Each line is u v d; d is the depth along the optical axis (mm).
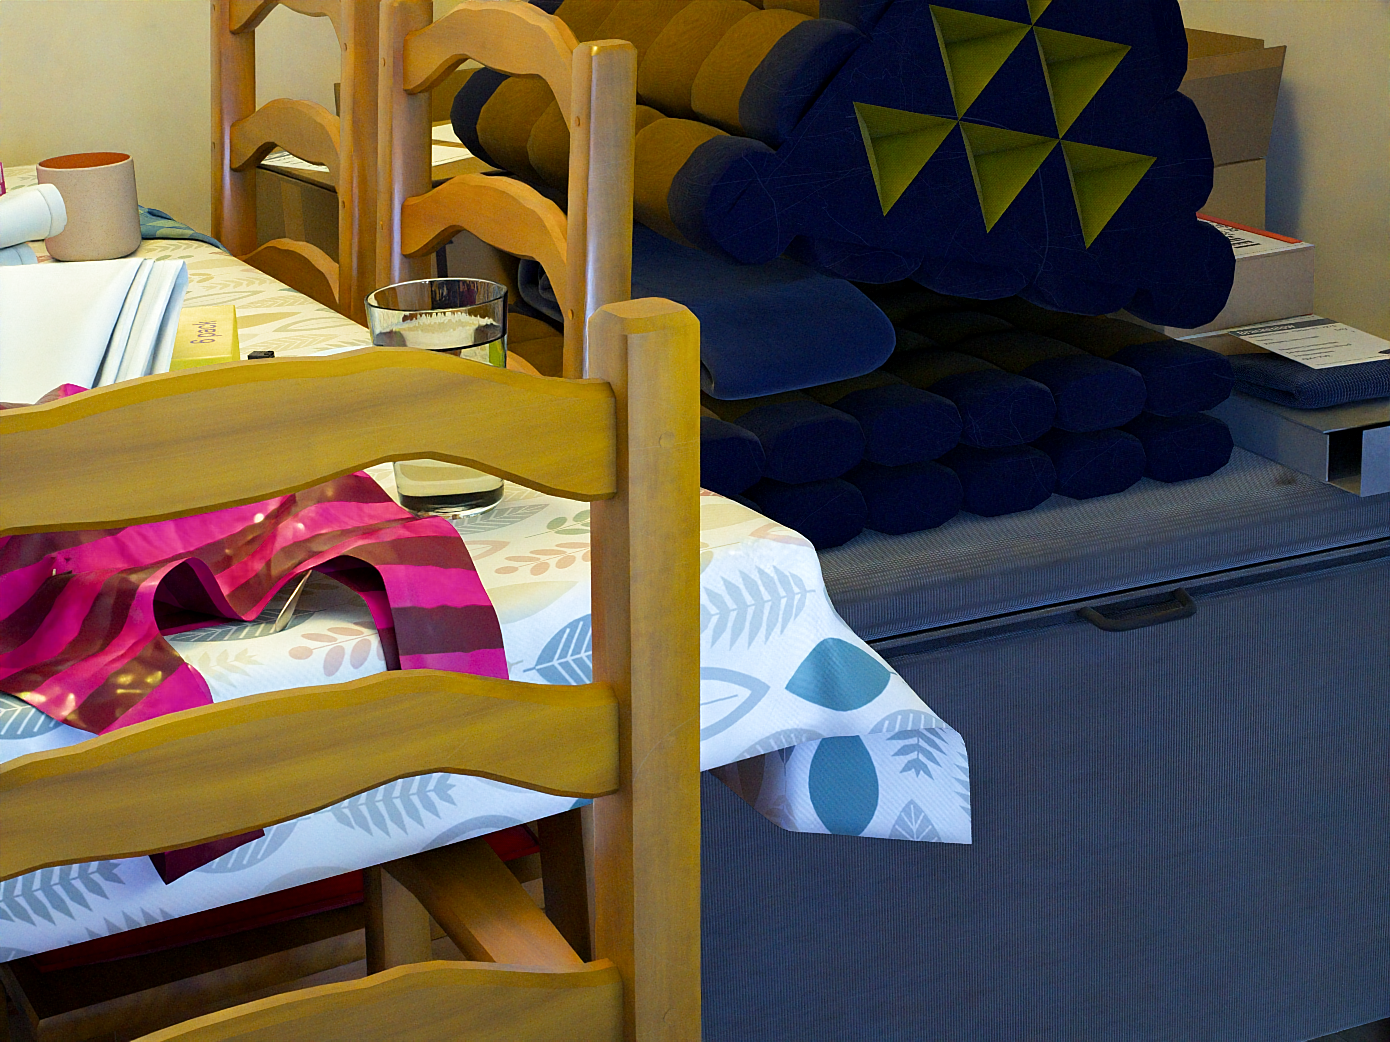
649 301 995
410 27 1995
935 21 2009
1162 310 2154
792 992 2105
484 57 1889
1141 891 2221
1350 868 2308
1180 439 2195
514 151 2304
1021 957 2188
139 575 1310
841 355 2115
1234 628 2186
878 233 2026
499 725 997
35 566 1363
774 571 1397
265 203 2636
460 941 1312
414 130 2018
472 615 1331
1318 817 2278
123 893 1267
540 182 2324
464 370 938
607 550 1013
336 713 953
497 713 994
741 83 2026
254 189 2456
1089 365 2161
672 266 2281
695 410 993
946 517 2118
